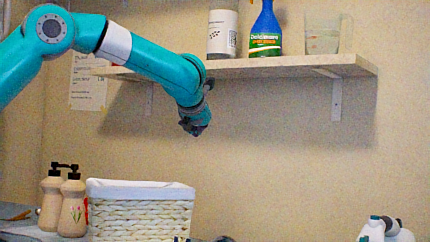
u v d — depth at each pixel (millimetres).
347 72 1061
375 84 1084
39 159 1829
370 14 1100
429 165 1000
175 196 1031
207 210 1340
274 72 1141
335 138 1133
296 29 1214
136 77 1416
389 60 1067
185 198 1039
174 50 1453
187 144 1398
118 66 1349
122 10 1605
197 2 1413
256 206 1248
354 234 1088
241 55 1308
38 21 732
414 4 1040
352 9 1128
